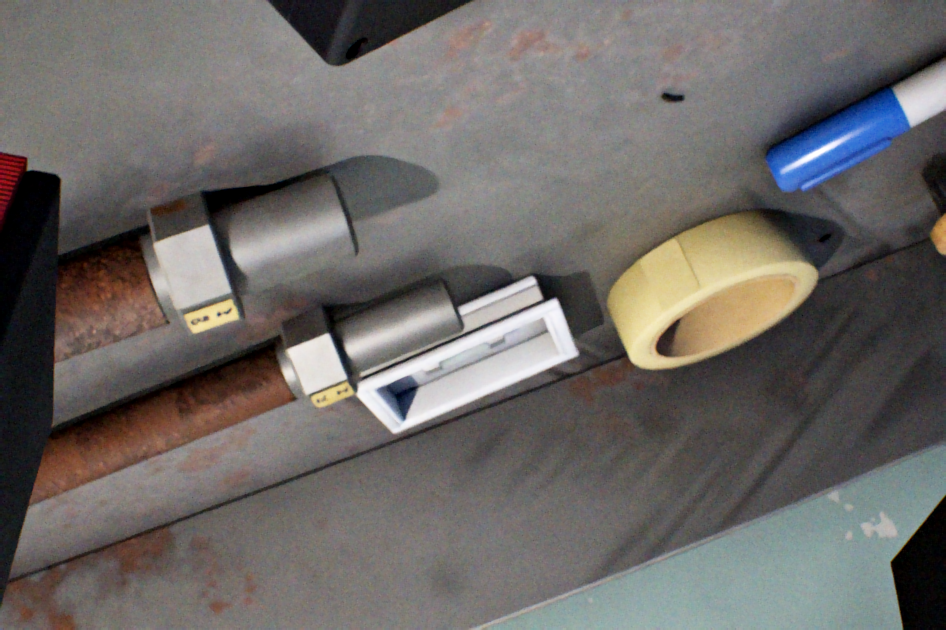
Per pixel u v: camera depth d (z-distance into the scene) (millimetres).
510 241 446
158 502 543
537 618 576
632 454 566
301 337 428
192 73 307
